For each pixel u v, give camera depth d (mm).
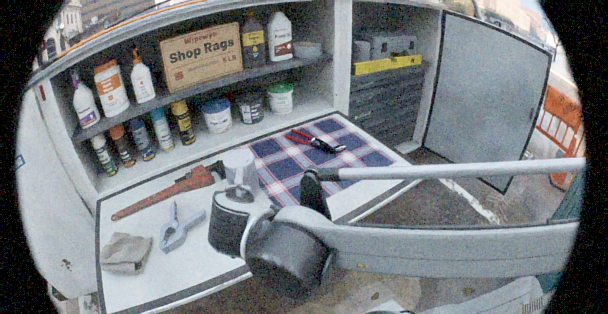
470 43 1197
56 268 720
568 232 130
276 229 308
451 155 1670
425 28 1431
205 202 775
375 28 1551
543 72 860
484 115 1337
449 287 1451
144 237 657
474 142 1475
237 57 934
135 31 601
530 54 889
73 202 698
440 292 1435
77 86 611
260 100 1087
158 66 1106
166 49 755
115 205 754
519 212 1858
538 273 171
